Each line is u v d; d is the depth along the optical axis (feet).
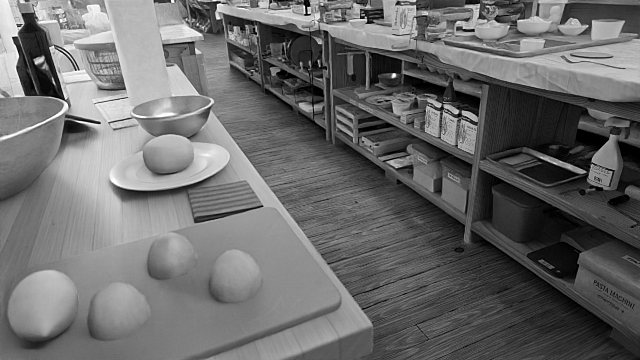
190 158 2.465
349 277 6.206
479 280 5.998
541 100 6.168
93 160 2.780
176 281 1.558
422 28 6.506
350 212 7.885
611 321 4.737
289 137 11.716
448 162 6.954
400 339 5.115
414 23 7.262
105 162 2.737
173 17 11.193
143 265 1.657
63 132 3.357
